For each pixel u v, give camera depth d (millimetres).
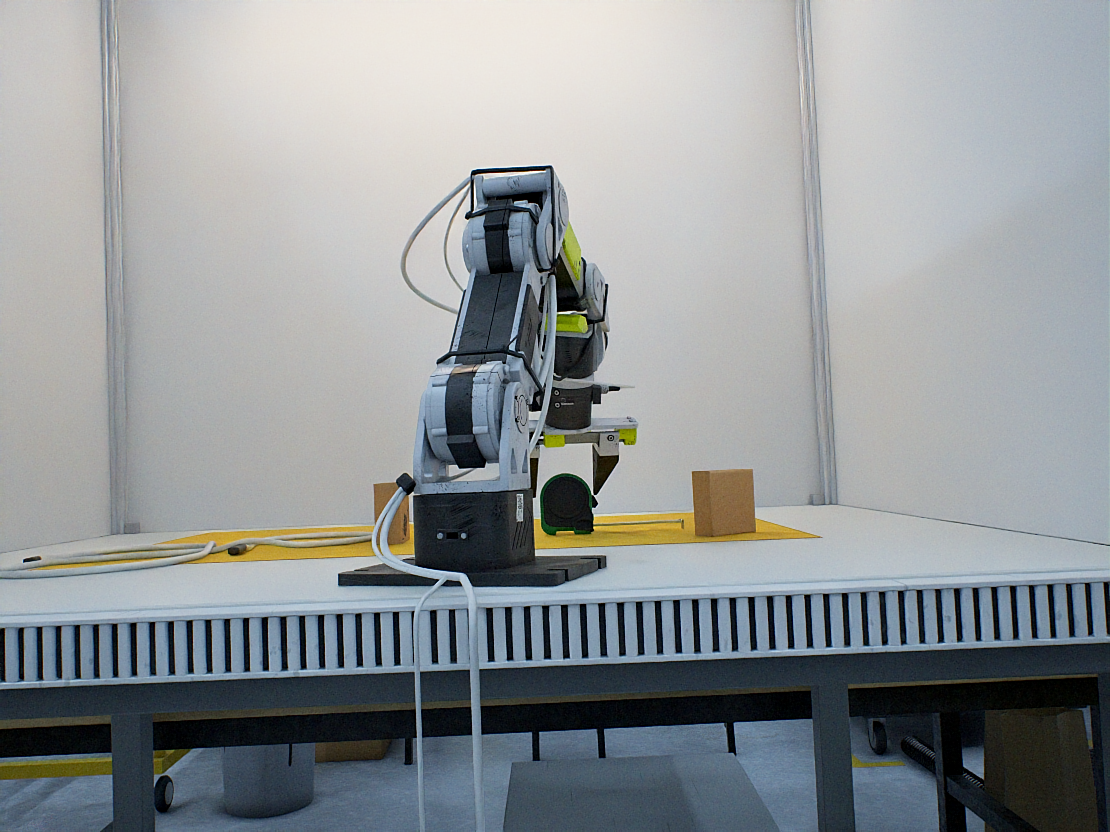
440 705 1673
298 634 669
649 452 1651
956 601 672
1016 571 700
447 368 809
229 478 1649
